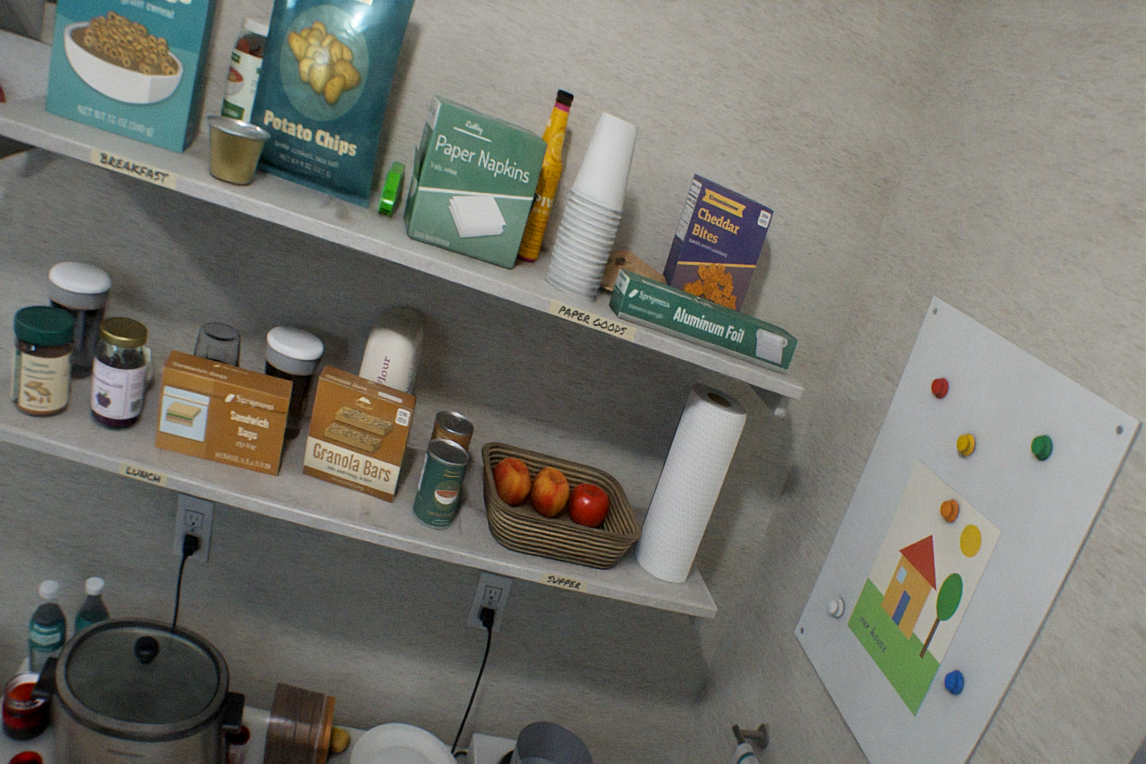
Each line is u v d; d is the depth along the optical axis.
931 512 1.146
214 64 1.087
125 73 0.909
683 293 1.144
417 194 1.012
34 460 1.218
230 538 1.350
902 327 1.315
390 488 1.170
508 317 1.329
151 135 0.946
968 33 1.269
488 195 1.040
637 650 1.641
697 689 1.720
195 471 1.036
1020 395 1.021
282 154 1.019
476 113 1.019
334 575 1.422
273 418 1.079
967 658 1.015
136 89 0.920
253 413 1.067
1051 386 0.971
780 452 1.548
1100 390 0.904
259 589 1.398
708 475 1.248
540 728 1.490
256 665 1.452
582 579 1.210
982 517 1.045
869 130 1.356
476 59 1.174
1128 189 0.911
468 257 1.065
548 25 1.180
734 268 1.251
